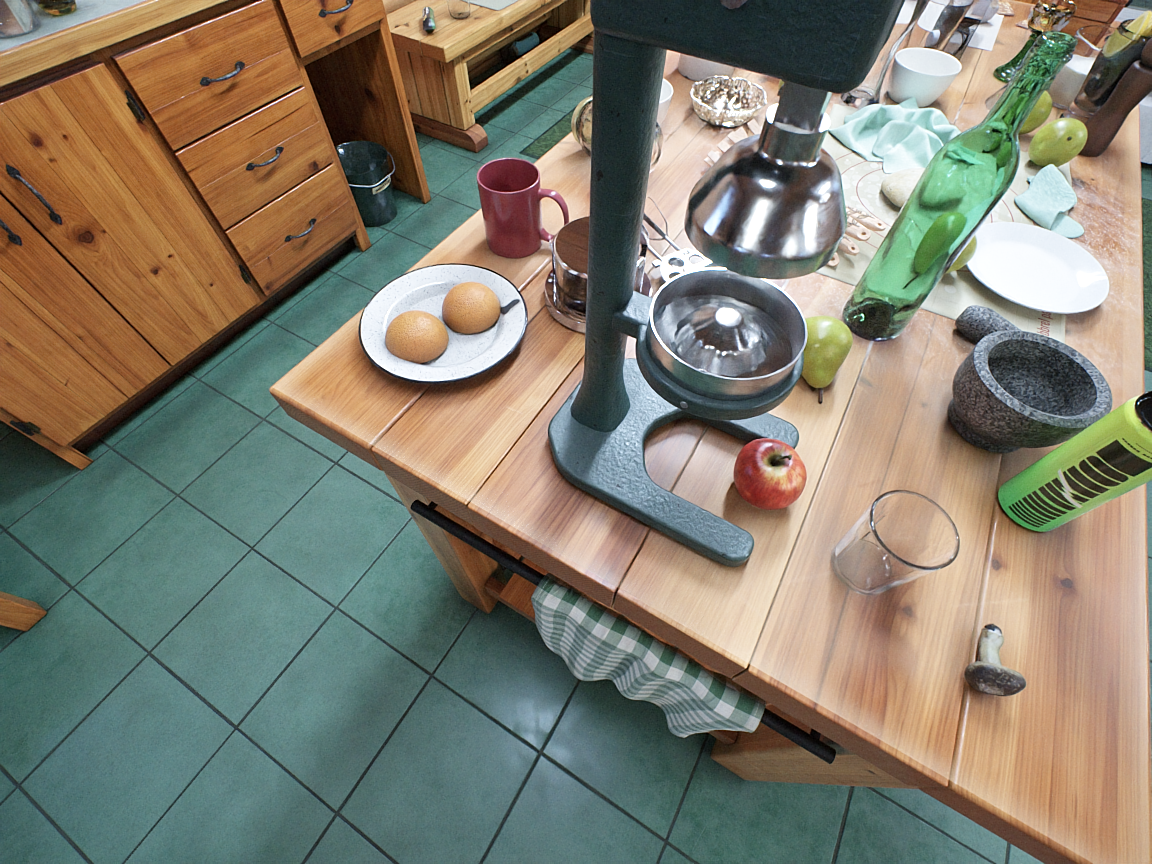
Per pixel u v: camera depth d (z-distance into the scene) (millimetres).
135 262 1408
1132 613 465
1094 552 496
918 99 954
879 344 640
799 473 472
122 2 1190
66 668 1247
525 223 677
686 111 952
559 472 535
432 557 1411
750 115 898
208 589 1355
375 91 1985
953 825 1106
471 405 580
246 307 1746
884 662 439
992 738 410
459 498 518
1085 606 468
